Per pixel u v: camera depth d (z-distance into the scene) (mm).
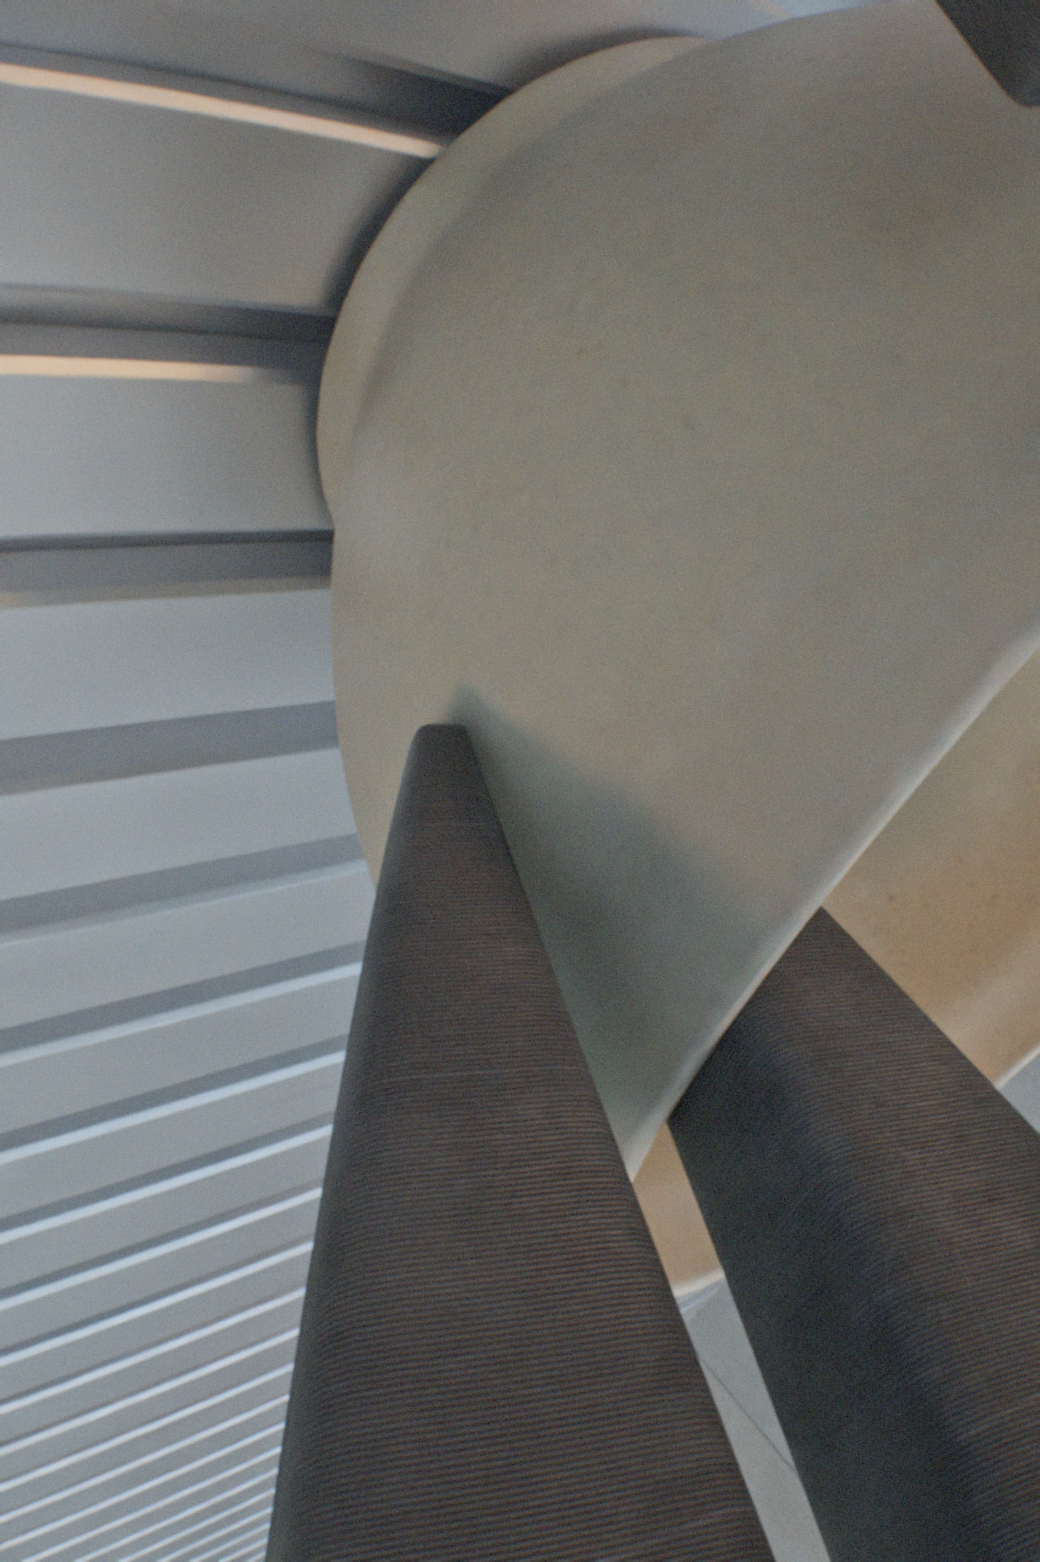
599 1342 67
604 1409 64
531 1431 62
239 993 263
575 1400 64
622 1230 73
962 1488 66
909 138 94
